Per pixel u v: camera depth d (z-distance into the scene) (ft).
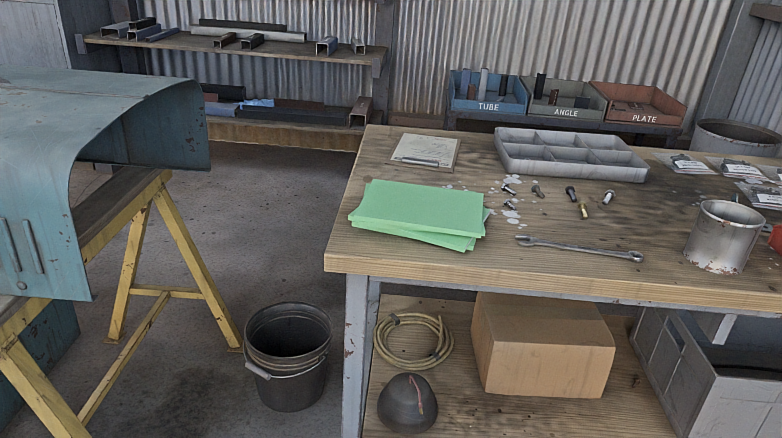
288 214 9.207
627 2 10.245
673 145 9.497
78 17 9.382
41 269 3.103
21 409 5.267
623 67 10.812
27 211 2.941
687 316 5.169
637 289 2.935
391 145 4.566
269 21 10.841
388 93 10.654
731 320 3.244
